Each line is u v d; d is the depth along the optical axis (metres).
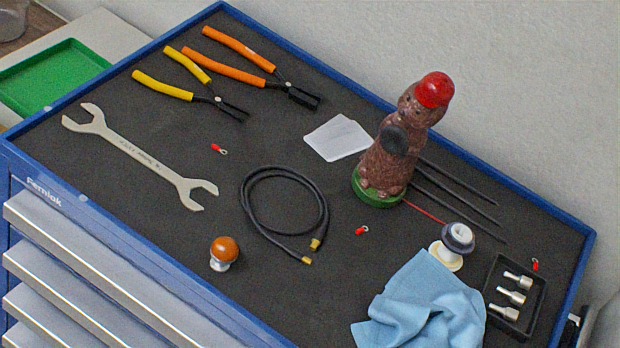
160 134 0.895
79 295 0.854
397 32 1.015
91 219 0.790
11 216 0.804
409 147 0.846
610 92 0.909
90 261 0.782
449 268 0.875
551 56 0.923
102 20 1.238
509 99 0.982
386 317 0.772
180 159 0.876
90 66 1.147
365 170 0.907
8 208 0.799
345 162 0.958
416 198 0.950
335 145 0.973
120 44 1.209
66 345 0.906
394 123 0.853
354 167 0.956
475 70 0.985
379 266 0.852
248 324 0.744
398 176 0.887
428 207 0.945
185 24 1.044
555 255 0.953
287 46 1.088
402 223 0.911
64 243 0.787
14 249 0.870
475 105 1.013
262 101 0.993
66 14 1.338
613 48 0.879
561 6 0.885
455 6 0.953
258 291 0.778
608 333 0.976
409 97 0.811
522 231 0.966
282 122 0.976
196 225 0.815
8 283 0.978
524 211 0.995
